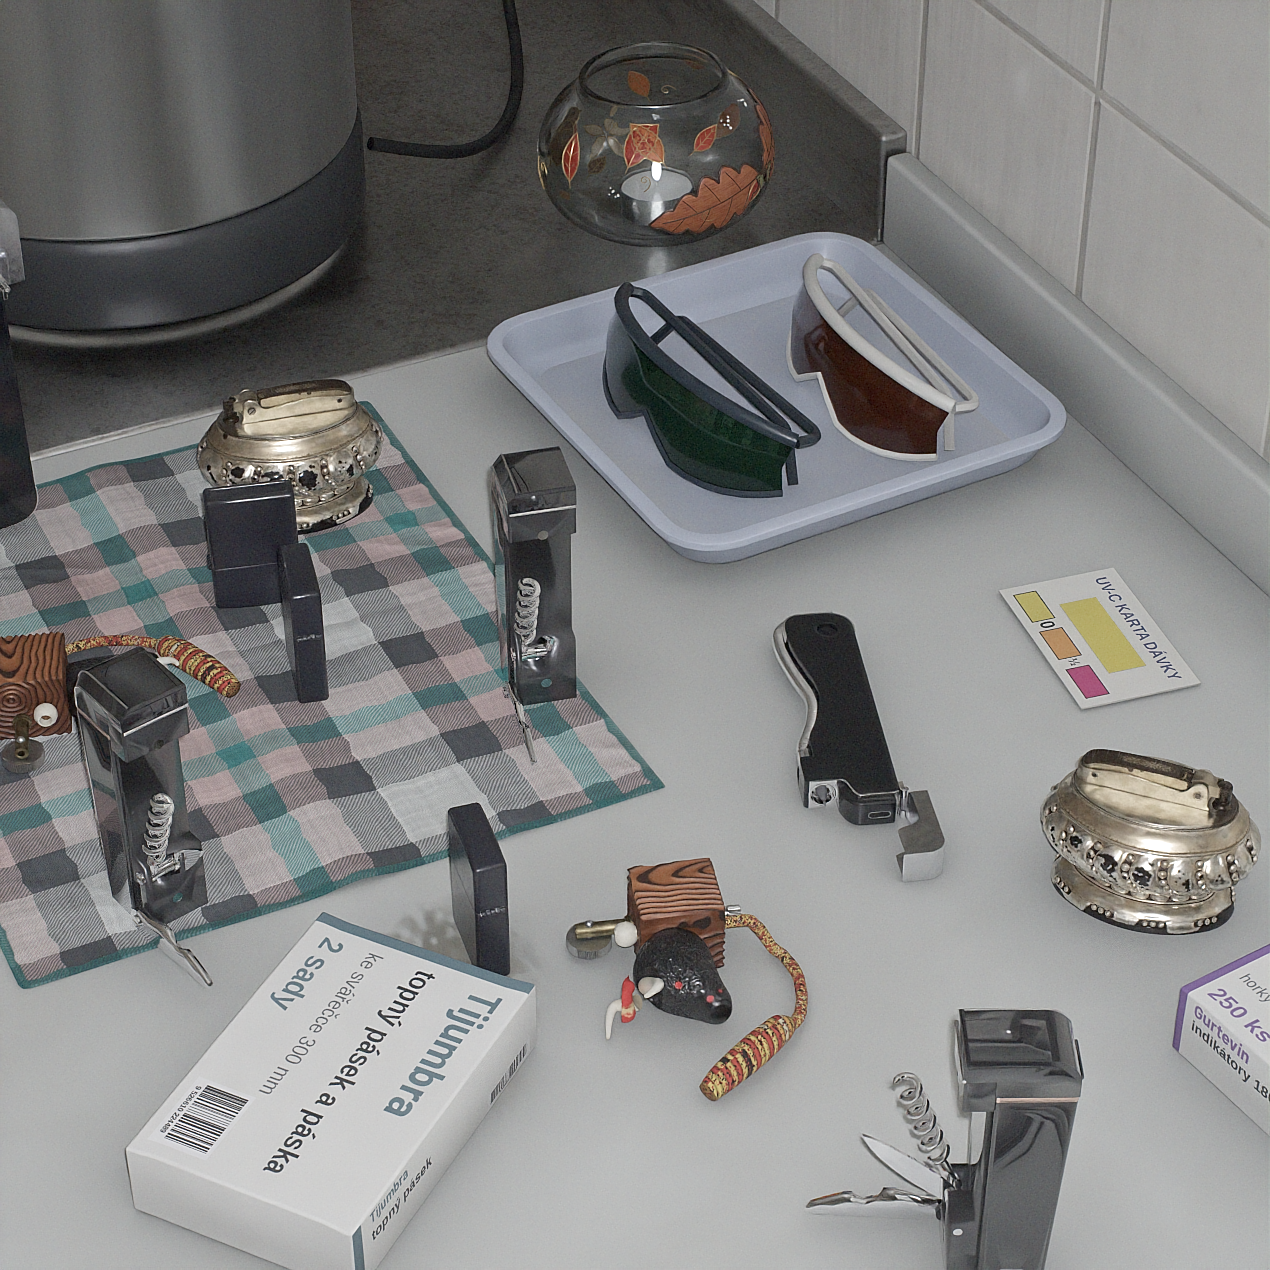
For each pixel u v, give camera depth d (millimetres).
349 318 1488
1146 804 1122
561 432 1371
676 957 1090
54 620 1290
